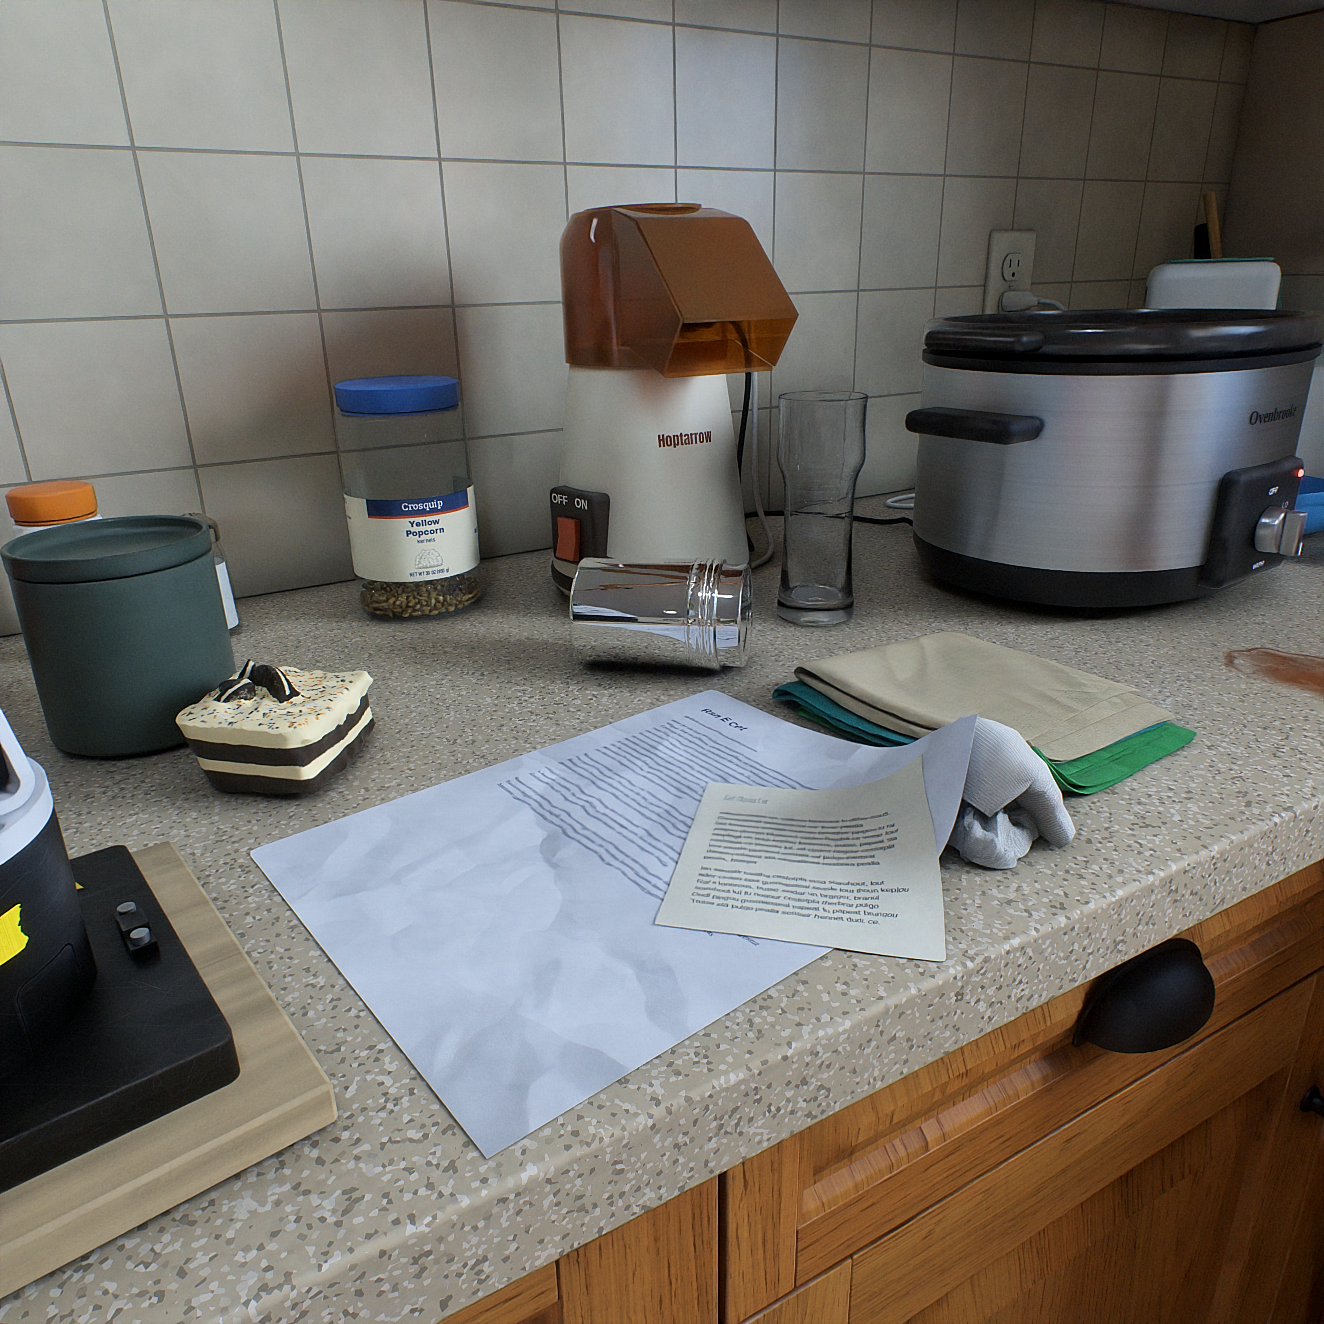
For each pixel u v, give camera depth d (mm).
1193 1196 647
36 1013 287
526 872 425
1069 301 1174
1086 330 630
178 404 740
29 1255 251
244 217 725
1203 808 463
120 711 523
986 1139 488
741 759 518
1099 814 460
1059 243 1138
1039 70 1048
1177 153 1189
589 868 426
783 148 926
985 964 368
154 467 744
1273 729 539
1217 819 453
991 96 1027
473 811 474
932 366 733
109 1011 304
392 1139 295
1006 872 418
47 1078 279
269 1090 293
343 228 760
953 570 746
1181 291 993
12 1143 260
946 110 1004
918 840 419
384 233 775
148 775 519
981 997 373
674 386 693
